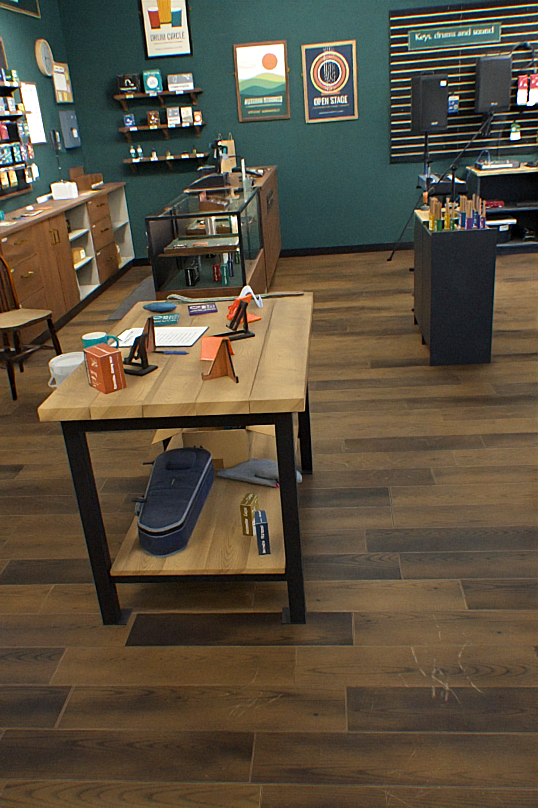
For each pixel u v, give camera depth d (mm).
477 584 2369
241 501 2580
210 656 2156
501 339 4629
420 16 6633
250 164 7294
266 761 1796
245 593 2422
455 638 2145
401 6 6617
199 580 2236
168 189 7463
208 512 2527
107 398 2013
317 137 7136
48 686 2095
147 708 1987
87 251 6469
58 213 5596
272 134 7160
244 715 1937
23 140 5962
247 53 6874
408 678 2013
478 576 2407
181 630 2275
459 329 4177
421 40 6692
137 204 7552
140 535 2300
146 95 6944
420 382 4055
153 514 2317
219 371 2092
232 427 3015
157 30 6859
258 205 5603
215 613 2338
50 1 6668
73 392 2079
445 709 1902
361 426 3576
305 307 2736
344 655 2116
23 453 3598
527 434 3350
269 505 2538
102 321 5823
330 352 4660
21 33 6005
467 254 4000
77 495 2134
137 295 6539
